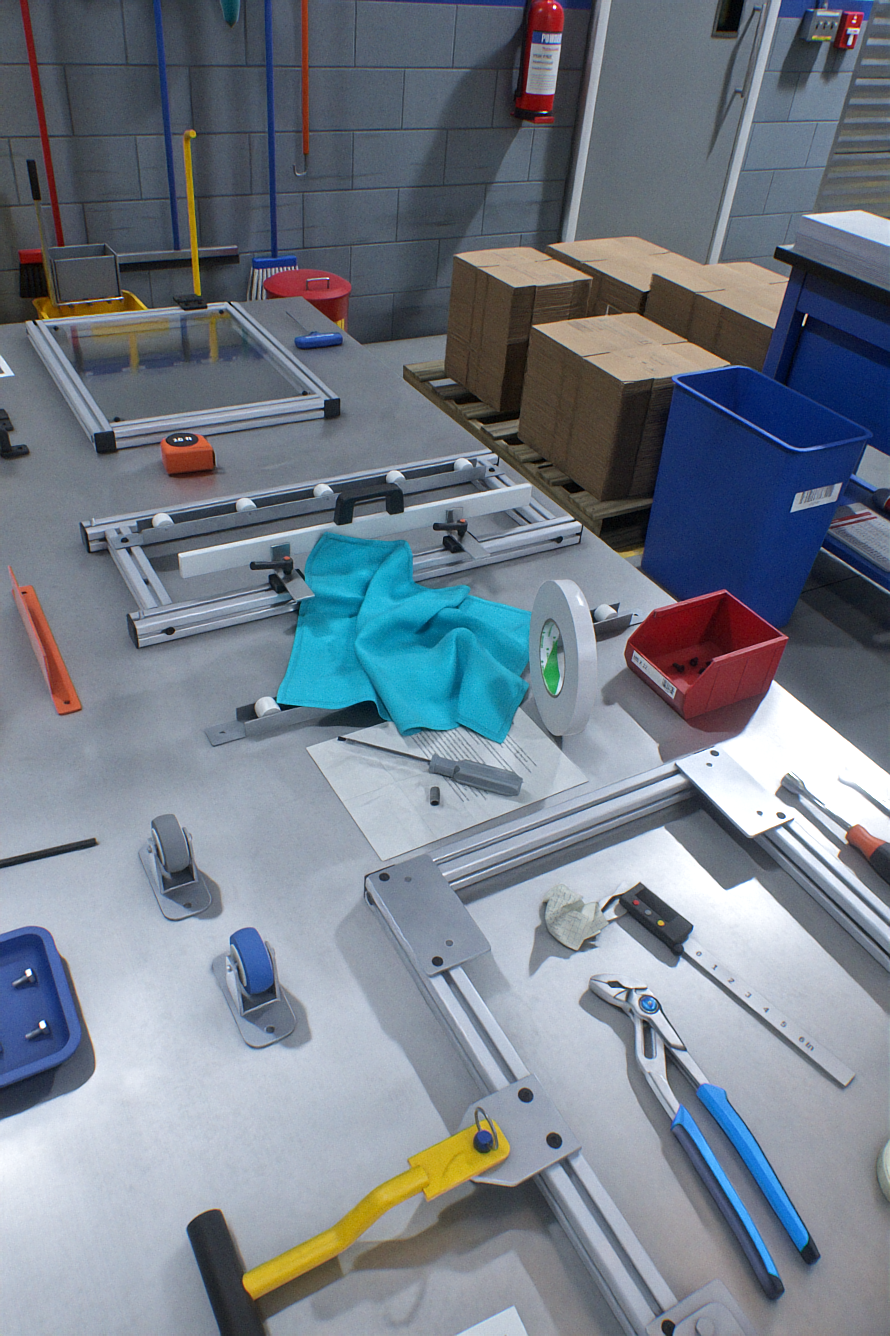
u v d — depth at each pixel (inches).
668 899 35.02
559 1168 26.11
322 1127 27.69
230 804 37.01
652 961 32.90
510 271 129.06
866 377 99.70
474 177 158.12
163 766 38.31
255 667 43.51
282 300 81.43
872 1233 26.55
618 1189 26.96
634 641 44.60
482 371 134.90
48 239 133.49
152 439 59.35
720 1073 29.89
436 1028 30.36
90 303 130.17
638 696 43.93
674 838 37.35
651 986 32.13
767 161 184.62
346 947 32.43
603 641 47.02
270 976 29.10
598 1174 27.24
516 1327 24.15
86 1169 26.32
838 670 102.92
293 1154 27.04
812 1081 29.91
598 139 162.99
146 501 54.12
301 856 35.30
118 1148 26.82
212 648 44.34
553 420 120.59
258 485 56.48
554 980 32.03
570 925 33.10
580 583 50.89
